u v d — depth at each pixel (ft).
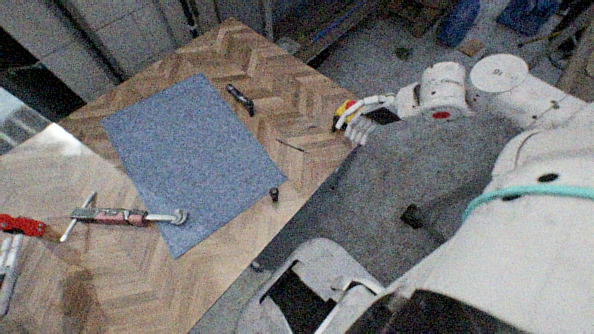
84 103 5.584
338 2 6.262
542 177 0.372
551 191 0.336
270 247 4.245
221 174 2.332
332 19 5.947
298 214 4.513
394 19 7.142
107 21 3.410
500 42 6.761
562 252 0.282
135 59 4.019
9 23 2.732
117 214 2.056
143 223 2.056
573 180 0.338
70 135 2.514
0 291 1.494
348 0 6.307
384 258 4.195
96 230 2.093
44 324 1.788
